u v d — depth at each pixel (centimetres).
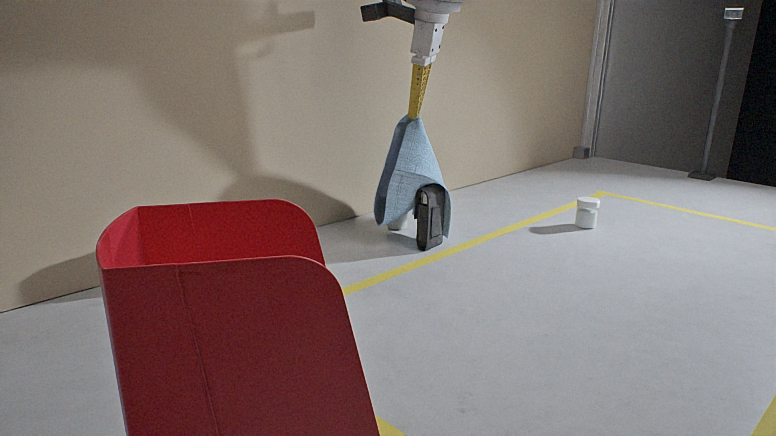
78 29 79.9
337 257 103.4
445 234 110.7
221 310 23.1
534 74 162.4
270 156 106.9
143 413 23.8
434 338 76.8
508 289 91.8
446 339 76.6
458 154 146.5
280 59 103.6
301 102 109.0
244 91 100.0
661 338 77.9
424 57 102.2
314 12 106.3
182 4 89.1
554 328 80.0
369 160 125.0
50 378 66.6
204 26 92.3
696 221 127.2
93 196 86.5
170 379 23.6
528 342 76.3
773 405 64.2
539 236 116.0
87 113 83.2
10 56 75.1
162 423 24.2
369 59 118.3
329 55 111.0
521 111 162.1
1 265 80.0
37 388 64.7
